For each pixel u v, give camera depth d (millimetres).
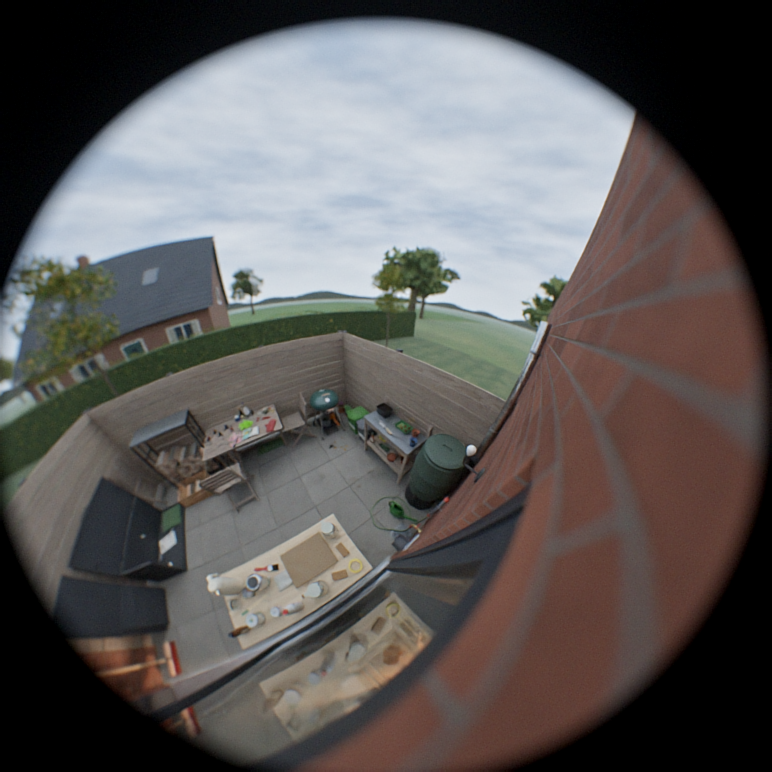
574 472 87
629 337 61
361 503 2111
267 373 2397
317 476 2398
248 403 2373
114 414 807
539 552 66
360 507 2061
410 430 2200
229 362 1893
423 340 10643
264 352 2208
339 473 2490
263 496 1964
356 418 2982
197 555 1019
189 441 1807
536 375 733
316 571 869
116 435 857
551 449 157
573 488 77
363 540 1690
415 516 1984
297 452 2734
